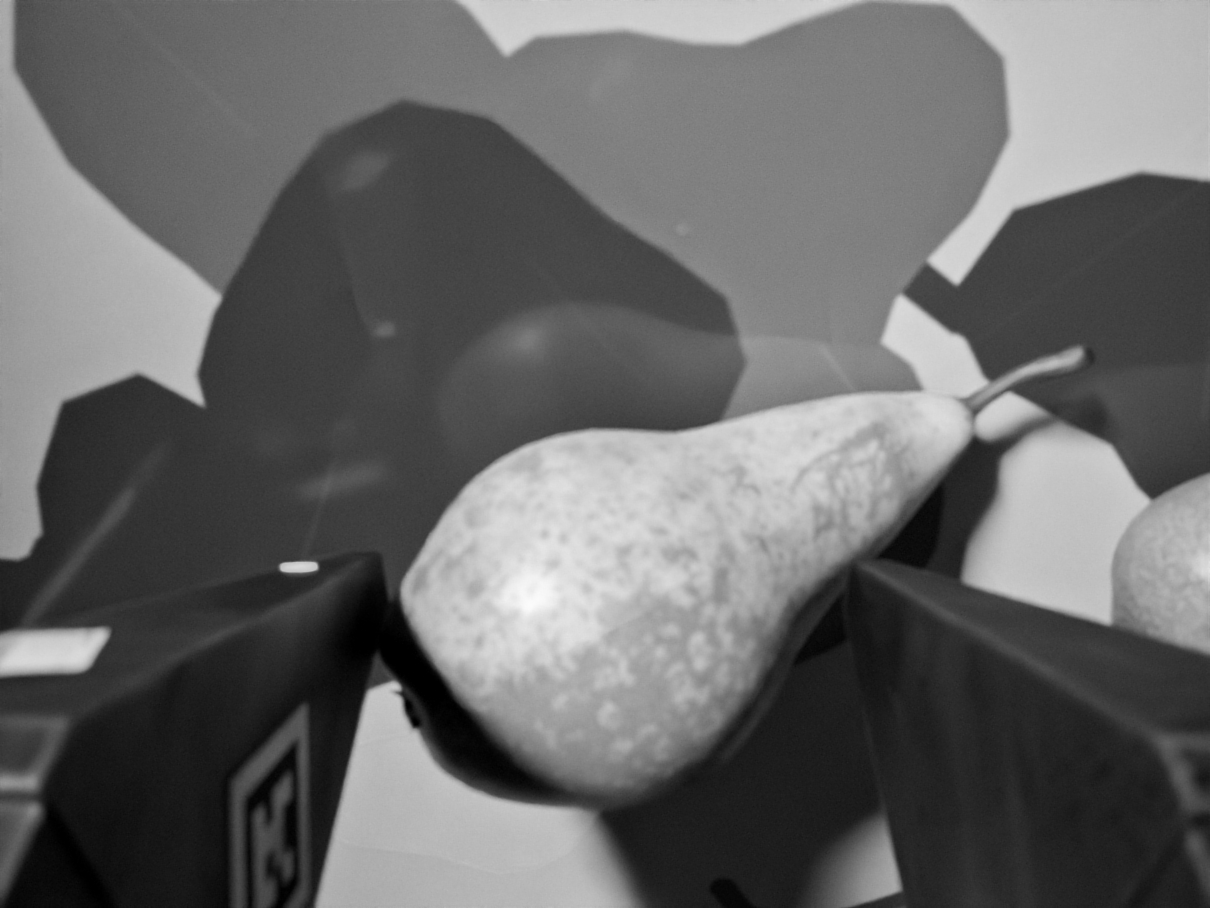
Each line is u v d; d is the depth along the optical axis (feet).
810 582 0.496
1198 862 0.204
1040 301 0.570
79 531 0.597
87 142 0.501
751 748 0.704
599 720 0.434
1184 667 0.284
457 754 0.457
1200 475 0.629
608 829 0.730
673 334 0.566
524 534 0.451
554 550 0.444
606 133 0.515
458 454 0.590
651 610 0.436
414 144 0.512
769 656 0.466
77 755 0.223
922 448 0.536
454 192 0.524
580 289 0.551
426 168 0.518
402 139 0.510
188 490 0.590
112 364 0.553
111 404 0.563
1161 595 0.552
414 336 0.557
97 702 0.233
